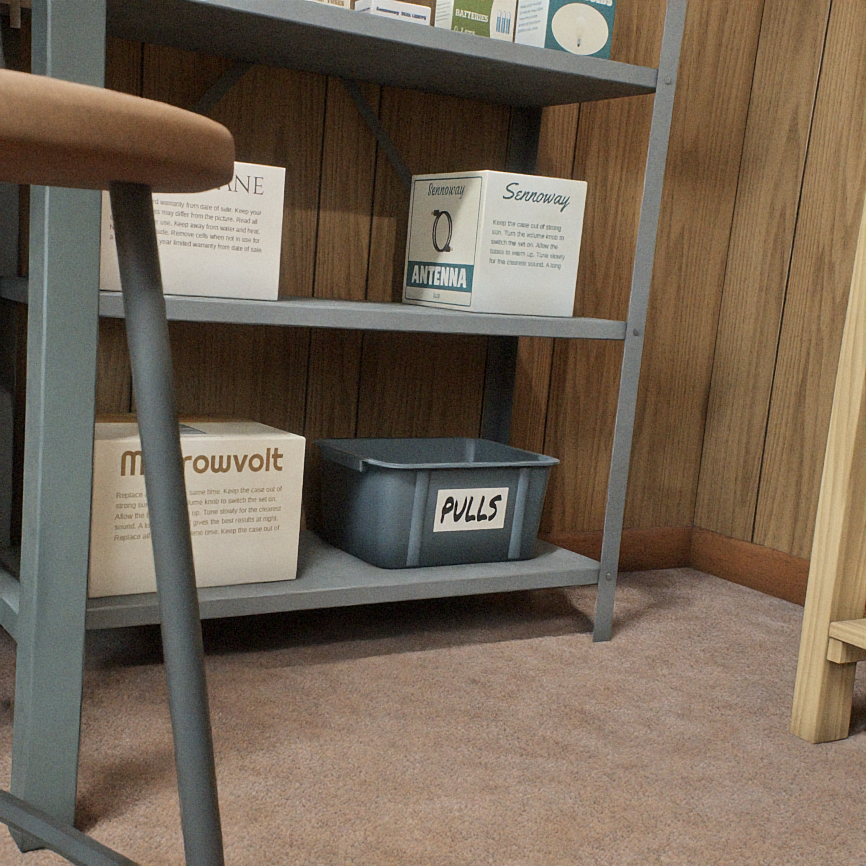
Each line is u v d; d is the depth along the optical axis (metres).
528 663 1.792
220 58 1.814
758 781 1.439
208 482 1.586
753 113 2.358
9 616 1.210
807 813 1.370
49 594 1.107
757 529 2.357
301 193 1.917
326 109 1.915
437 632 1.903
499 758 1.439
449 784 1.351
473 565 1.852
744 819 1.333
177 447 0.660
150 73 1.765
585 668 1.791
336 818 1.250
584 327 1.806
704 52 2.287
